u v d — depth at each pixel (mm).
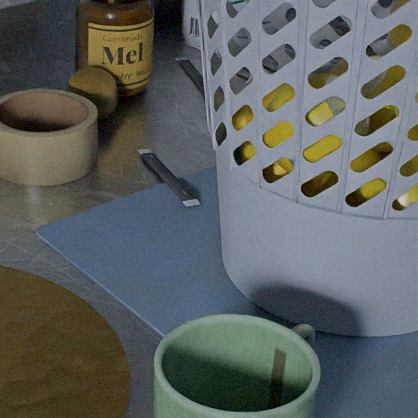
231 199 749
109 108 995
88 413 656
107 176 926
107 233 843
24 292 760
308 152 669
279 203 705
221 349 638
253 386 649
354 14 600
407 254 704
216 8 668
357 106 634
